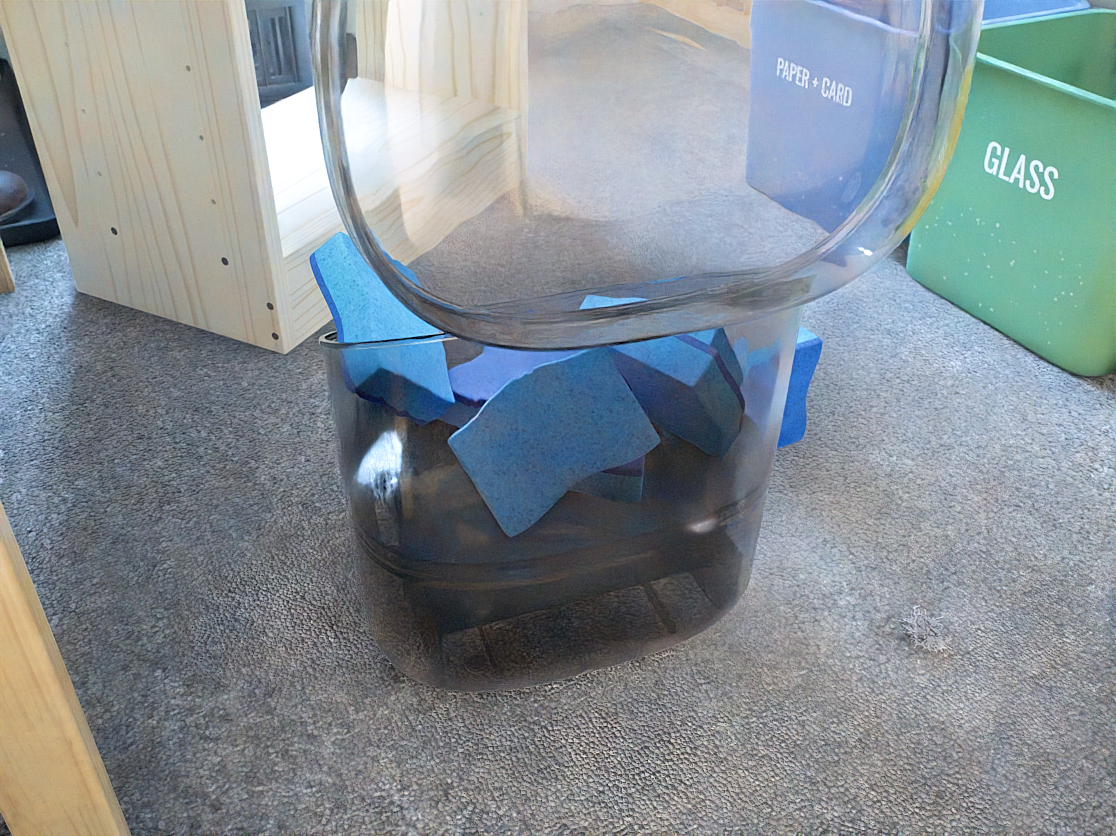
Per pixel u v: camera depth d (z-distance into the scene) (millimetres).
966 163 993
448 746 617
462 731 626
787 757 615
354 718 632
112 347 971
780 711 643
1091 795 598
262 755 609
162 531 765
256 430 869
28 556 741
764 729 631
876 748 622
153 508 786
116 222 972
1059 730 635
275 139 1156
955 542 773
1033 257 957
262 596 714
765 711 642
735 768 608
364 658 670
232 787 591
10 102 1497
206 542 757
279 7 1468
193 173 893
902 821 582
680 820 580
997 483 831
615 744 620
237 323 972
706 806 587
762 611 712
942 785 602
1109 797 597
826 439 875
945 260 1057
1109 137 851
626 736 625
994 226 986
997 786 602
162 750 610
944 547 768
